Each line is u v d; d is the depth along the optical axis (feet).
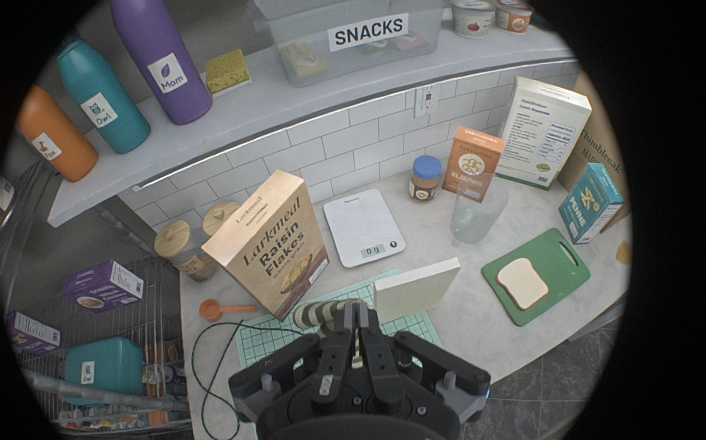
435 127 2.383
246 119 1.112
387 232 2.367
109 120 1.041
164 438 4.414
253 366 0.449
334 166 2.452
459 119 2.370
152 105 1.447
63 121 1.018
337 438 0.216
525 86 1.719
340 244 2.397
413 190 2.435
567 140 1.806
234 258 1.401
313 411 0.342
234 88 1.280
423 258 2.239
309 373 0.513
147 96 1.534
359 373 0.416
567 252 1.961
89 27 1.070
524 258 1.965
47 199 1.787
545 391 3.608
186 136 1.149
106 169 1.184
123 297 2.172
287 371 0.462
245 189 2.372
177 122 1.188
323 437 0.220
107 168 1.186
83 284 1.952
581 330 3.434
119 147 1.161
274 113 1.096
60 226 2.035
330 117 2.037
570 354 3.770
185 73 1.035
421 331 1.937
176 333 4.416
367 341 0.493
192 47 1.399
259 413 0.374
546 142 1.937
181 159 1.131
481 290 1.996
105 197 1.141
